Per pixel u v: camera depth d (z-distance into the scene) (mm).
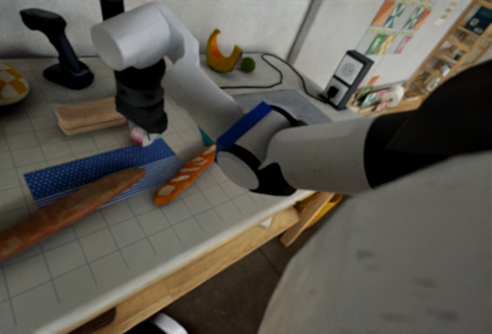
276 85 1115
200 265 1130
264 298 1380
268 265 1520
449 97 198
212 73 1026
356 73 1008
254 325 1275
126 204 526
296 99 1048
